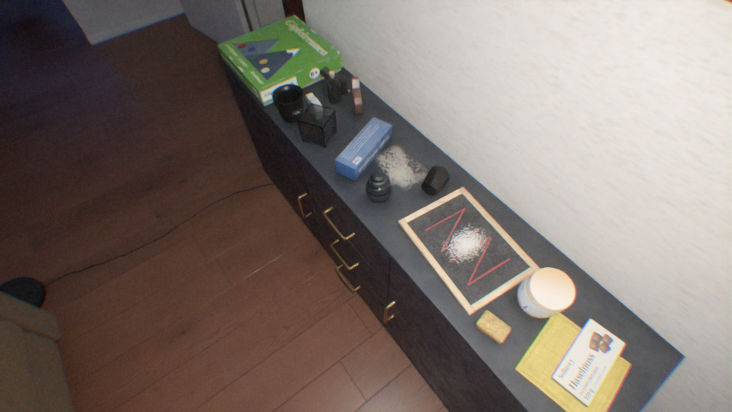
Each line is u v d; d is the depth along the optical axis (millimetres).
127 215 1934
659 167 588
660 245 657
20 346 1264
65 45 2823
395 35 962
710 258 597
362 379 1468
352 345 1542
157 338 1576
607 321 753
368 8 996
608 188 683
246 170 2087
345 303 1643
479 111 854
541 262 829
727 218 547
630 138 602
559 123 697
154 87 2517
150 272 1749
